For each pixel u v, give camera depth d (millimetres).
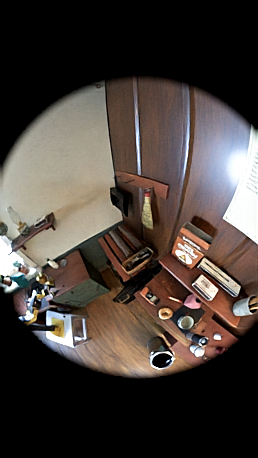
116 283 1419
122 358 530
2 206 257
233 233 284
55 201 621
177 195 451
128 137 467
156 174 482
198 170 300
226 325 418
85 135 483
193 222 443
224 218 296
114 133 531
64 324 558
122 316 1036
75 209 789
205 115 144
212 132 172
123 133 473
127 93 229
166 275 707
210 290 309
